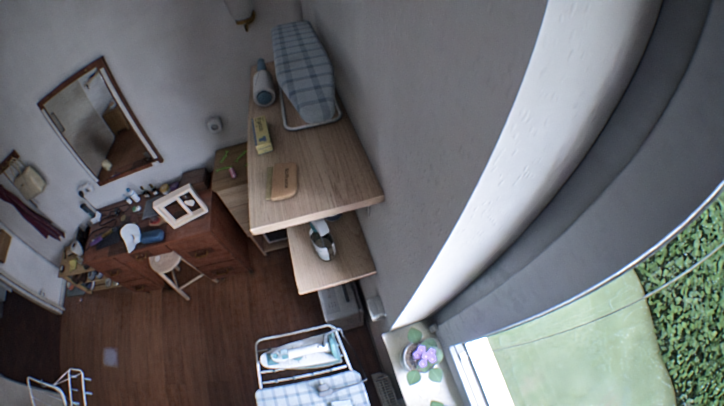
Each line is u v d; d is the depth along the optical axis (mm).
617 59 105
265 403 672
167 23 780
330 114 369
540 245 287
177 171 1393
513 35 99
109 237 1187
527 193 214
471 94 148
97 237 1138
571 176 221
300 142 502
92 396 1003
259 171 459
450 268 326
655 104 108
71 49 599
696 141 71
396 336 742
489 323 410
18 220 956
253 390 1335
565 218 239
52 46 517
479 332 452
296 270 704
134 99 959
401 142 291
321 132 518
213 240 1311
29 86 540
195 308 1663
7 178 681
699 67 52
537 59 95
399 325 691
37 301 1097
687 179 84
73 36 565
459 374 584
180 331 1539
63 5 429
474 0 113
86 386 1040
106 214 1297
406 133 270
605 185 179
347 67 445
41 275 1267
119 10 623
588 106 136
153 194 1392
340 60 486
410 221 328
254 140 477
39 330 1177
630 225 143
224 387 1326
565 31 84
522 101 116
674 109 84
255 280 1825
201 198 1364
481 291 458
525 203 233
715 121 50
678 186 93
